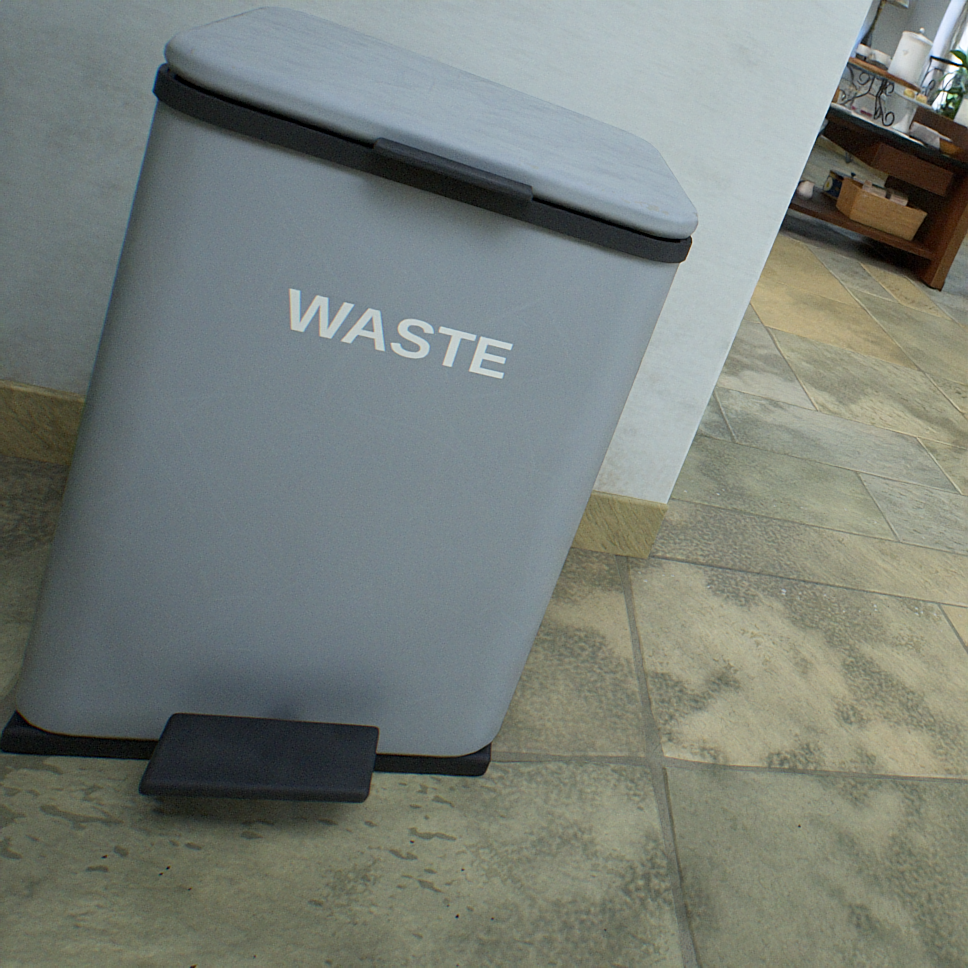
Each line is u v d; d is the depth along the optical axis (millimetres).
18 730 611
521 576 687
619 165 695
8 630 697
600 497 1078
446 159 561
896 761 973
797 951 718
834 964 721
